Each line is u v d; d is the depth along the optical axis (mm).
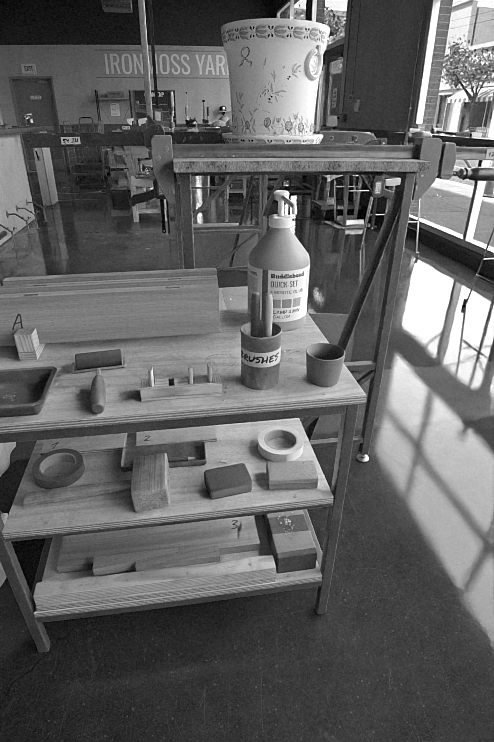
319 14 7806
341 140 1813
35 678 1042
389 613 1198
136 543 1139
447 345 2639
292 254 1025
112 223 5602
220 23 10321
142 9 2148
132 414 796
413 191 1290
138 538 1153
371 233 5202
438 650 1109
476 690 1024
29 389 858
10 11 9574
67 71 10301
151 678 1050
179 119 11167
